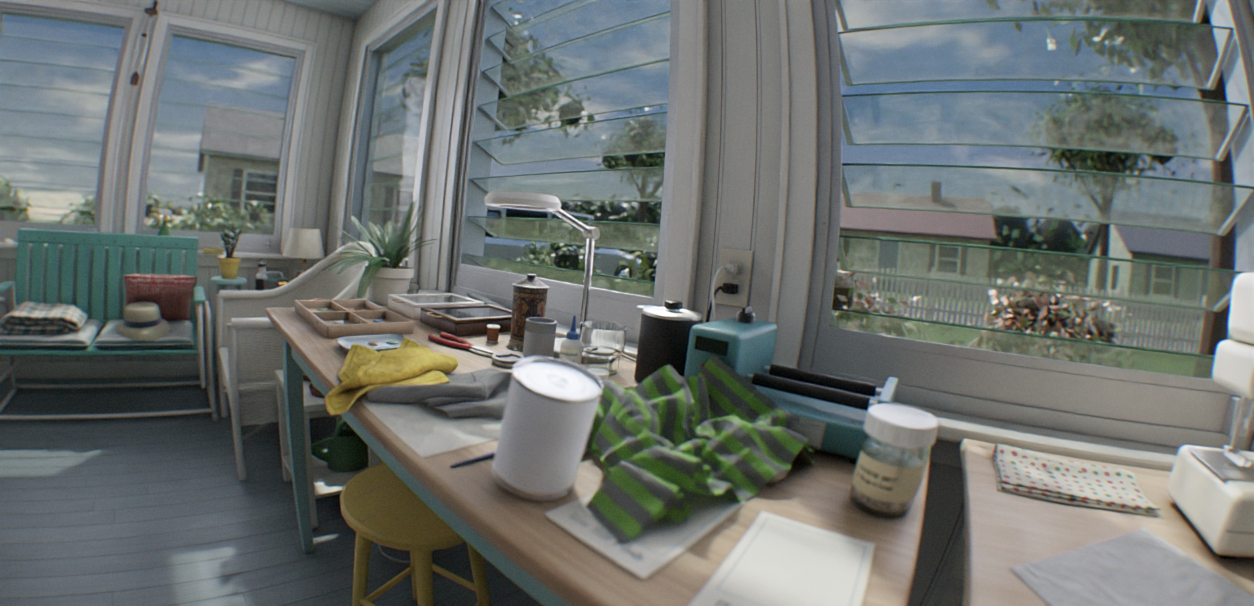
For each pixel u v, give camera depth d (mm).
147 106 1889
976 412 527
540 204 752
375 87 2340
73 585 592
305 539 1056
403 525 700
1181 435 244
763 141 838
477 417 561
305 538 1056
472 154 1594
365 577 770
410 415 541
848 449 442
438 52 1774
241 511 1165
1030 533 237
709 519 350
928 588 519
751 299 850
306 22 2481
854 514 338
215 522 1069
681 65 957
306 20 2479
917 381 615
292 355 1021
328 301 1124
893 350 652
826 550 288
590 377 418
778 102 814
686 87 948
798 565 274
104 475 1068
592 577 277
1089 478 278
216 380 2191
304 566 1002
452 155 1628
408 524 705
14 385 1281
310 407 1180
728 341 570
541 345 846
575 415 365
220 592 803
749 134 860
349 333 882
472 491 384
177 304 1806
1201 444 210
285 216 2539
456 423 535
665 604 247
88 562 689
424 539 670
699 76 917
